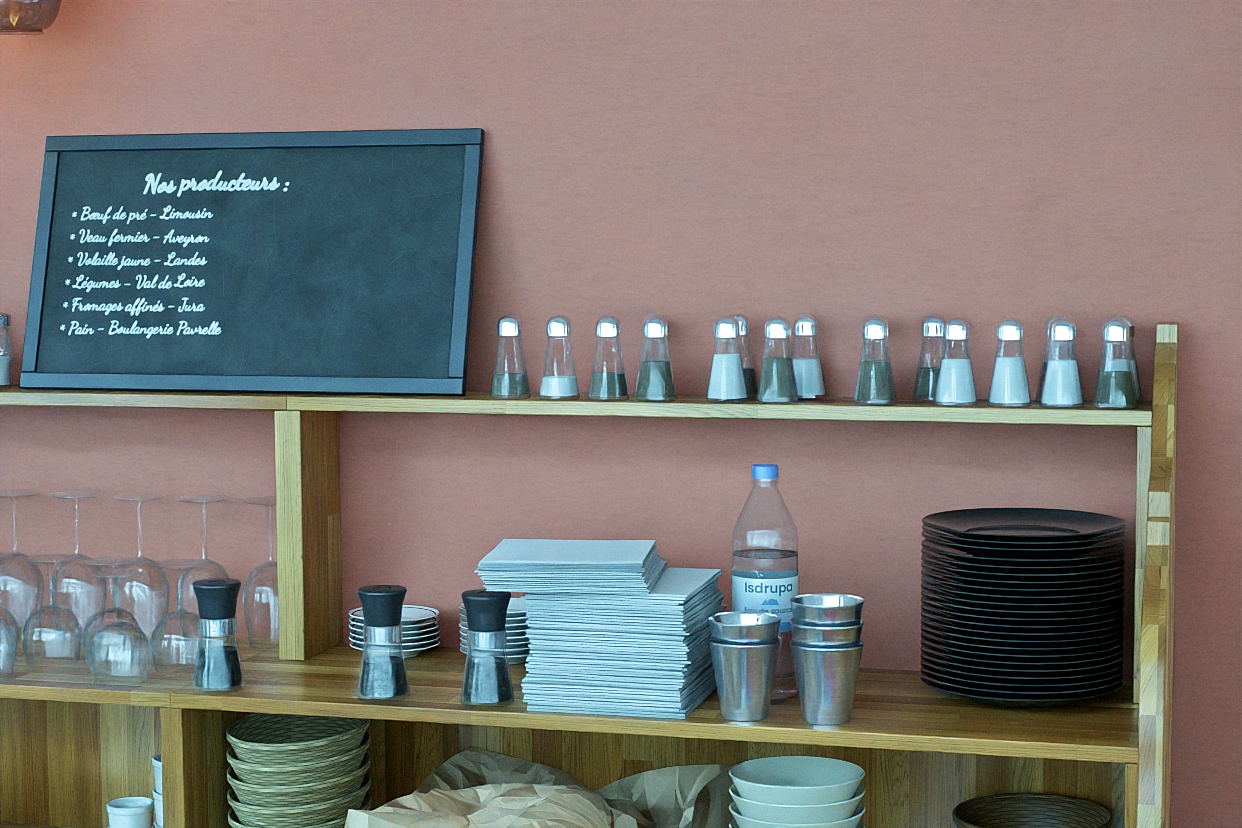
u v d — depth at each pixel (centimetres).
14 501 310.6
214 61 297.0
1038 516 269.3
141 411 304.2
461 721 256.7
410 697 263.5
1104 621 252.4
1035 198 269.4
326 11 292.1
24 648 295.6
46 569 310.1
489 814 232.4
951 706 256.8
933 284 273.6
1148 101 264.9
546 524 289.7
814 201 276.7
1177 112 264.1
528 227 287.1
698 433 283.2
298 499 284.1
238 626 302.9
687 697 253.8
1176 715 270.0
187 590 304.5
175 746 267.0
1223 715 268.5
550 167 285.6
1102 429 269.6
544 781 286.5
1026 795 272.1
